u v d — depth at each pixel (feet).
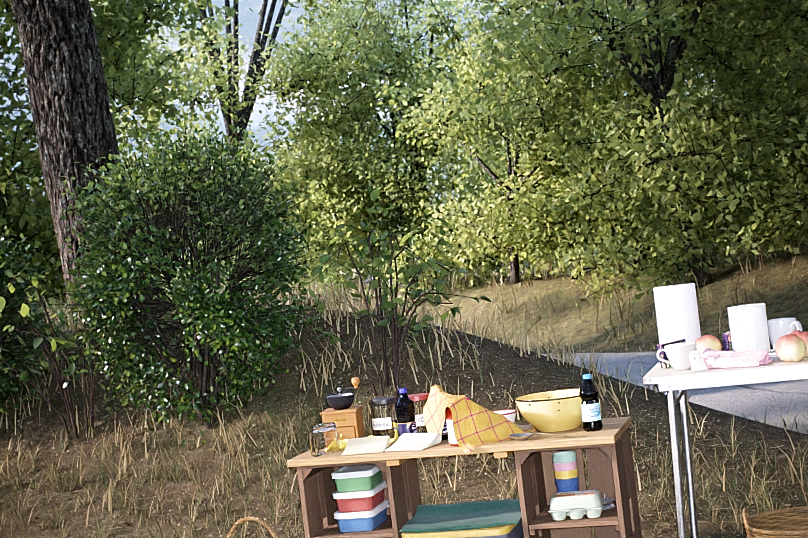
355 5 65.917
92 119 26.982
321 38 64.182
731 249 44.823
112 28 35.183
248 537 16.310
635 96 48.965
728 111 45.328
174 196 18.728
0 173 31.938
